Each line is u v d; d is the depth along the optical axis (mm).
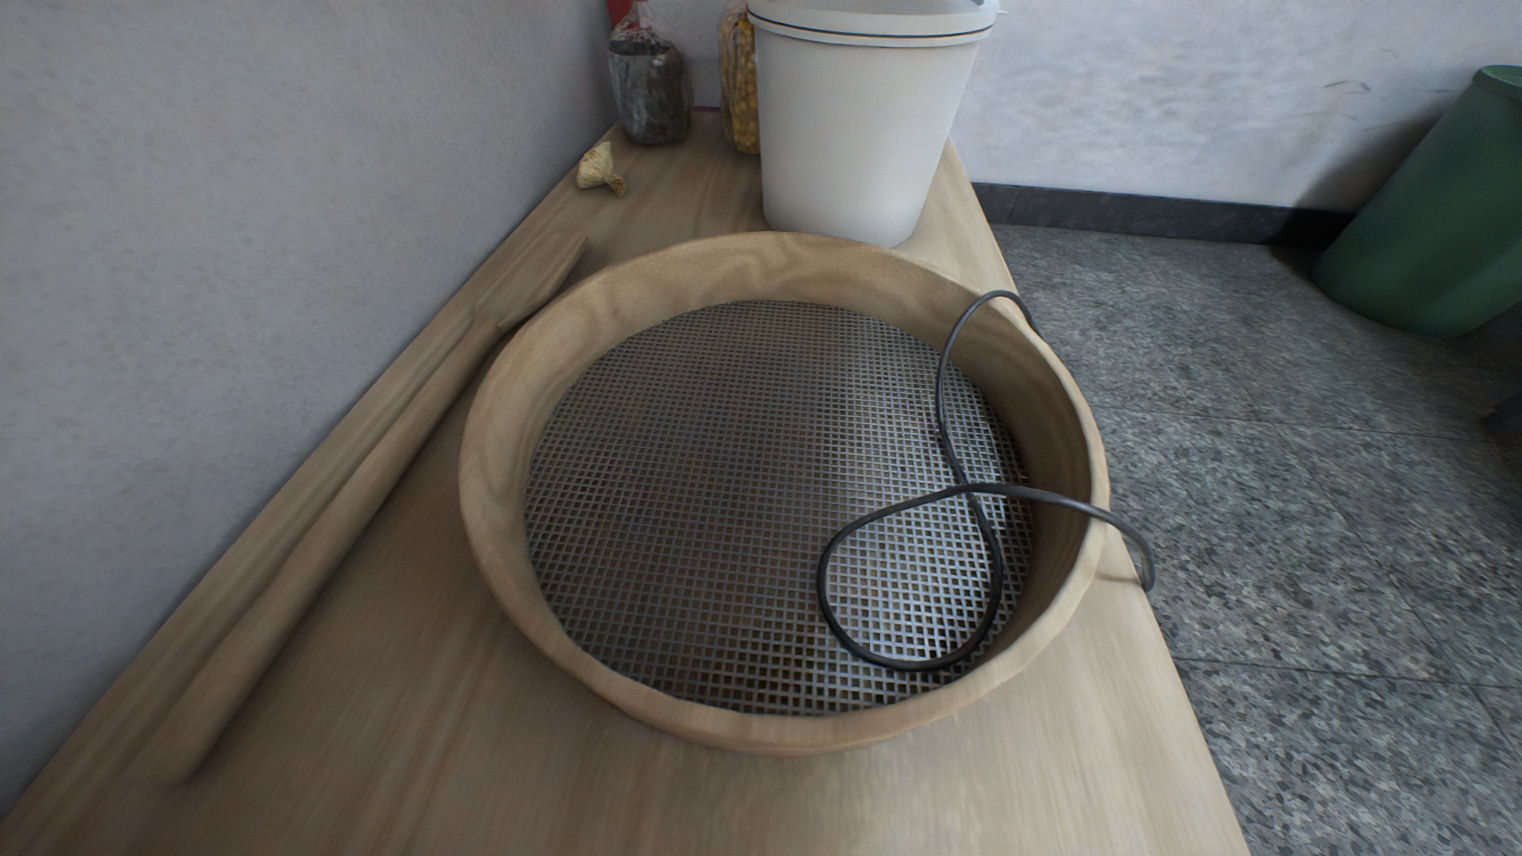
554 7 603
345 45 340
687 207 532
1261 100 745
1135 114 781
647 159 621
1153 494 526
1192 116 774
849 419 328
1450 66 682
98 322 228
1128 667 226
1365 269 743
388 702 209
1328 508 517
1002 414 326
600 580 250
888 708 158
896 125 376
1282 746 369
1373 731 376
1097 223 916
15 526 205
